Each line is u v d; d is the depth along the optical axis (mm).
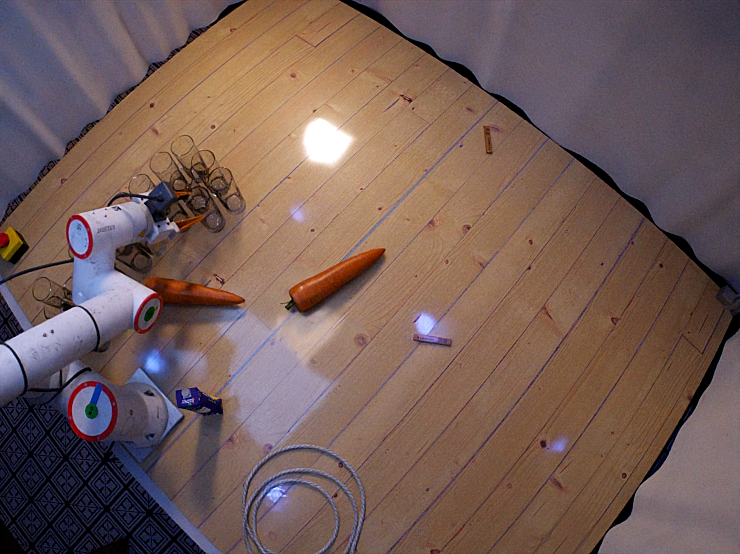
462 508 975
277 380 1053
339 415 1032
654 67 834
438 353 1073
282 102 1261
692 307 1105
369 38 1330
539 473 996
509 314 1099
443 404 1041
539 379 1056
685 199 1025
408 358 1069
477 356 1071
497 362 1067
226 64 1303
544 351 1074
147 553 1726
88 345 674
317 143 1223
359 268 1091
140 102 1269
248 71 1294
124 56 1172
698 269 1135
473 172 1202
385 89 1274
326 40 1328
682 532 743
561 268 1132
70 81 1072
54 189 1190
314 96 1266
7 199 1167
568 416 1032
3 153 1038
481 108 1260
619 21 800
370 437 1019
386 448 1013
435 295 1110
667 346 1077
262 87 1276
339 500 980
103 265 793
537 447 1012
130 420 862
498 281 1121
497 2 1012
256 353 1069
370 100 1263
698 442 910
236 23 1354
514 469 999
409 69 1296
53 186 1192
